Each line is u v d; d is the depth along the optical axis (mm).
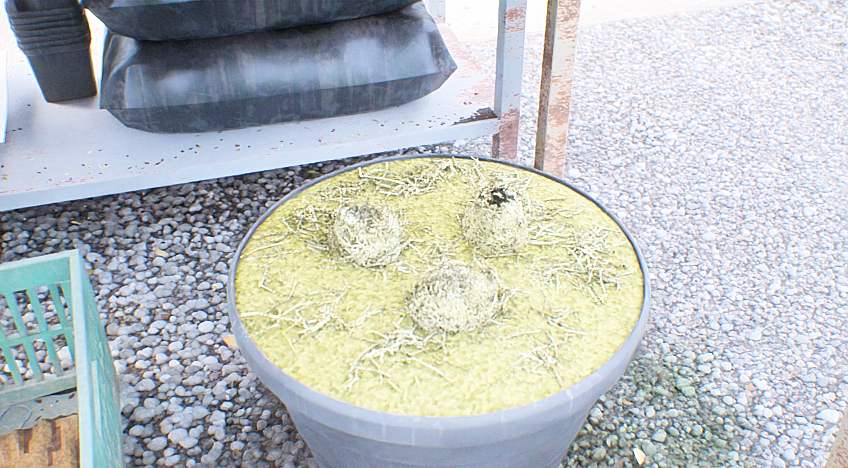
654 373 1103
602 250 859
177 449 1007
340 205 849
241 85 1215
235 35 1213
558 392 713
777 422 1042
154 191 1417
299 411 730
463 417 687
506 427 696
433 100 1374
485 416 688
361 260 834
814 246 1312
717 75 1758
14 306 977
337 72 1243
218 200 1405
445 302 748
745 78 1743
